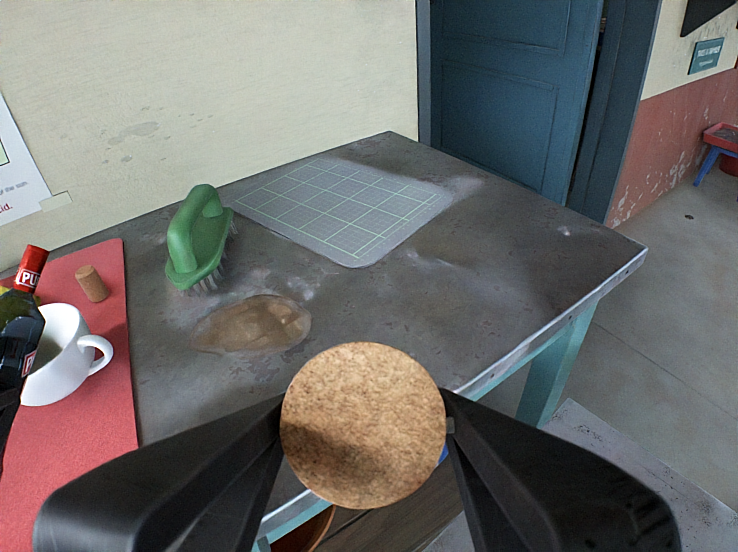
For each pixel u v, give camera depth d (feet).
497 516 0.291
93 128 1.734
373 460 0.341
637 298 4.747
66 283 1.597
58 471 0.938
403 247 1.617
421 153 2.332
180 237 1.357
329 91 2.324
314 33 2.097
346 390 0.350
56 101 1.590
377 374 0.353
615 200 5.471
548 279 1.398
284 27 1.995
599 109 4.864
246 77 2.022
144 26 1.645
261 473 0.336
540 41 5.069
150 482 0.214
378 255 1.571
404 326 1.284
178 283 1.361
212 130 2.063
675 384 3.750
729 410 3.429
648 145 5.273
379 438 0.344
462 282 1.425
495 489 0.246
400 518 2.512
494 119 6.394
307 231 1.748
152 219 1.991
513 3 5.159
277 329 1.316
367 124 2.587
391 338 1.249
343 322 1.320
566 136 5.348
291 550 2.386
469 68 6.367
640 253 1.470
